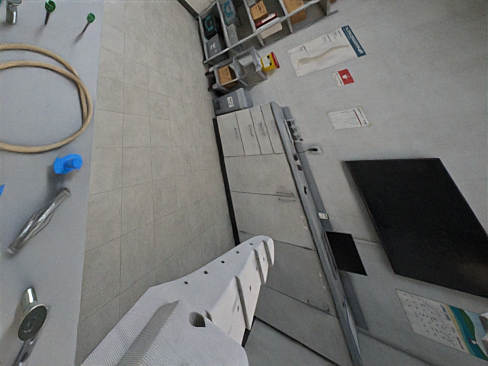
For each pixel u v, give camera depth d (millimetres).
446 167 1348
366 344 1411
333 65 1968
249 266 68
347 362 1235
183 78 2280
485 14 1344
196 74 2616
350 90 1827
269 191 1791
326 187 1828
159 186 1428
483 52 1322
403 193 1430
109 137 1225
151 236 1236
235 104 2434
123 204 1153
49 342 178
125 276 1029
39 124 228
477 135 1280
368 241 1552
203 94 2587
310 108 2053
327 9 1985
